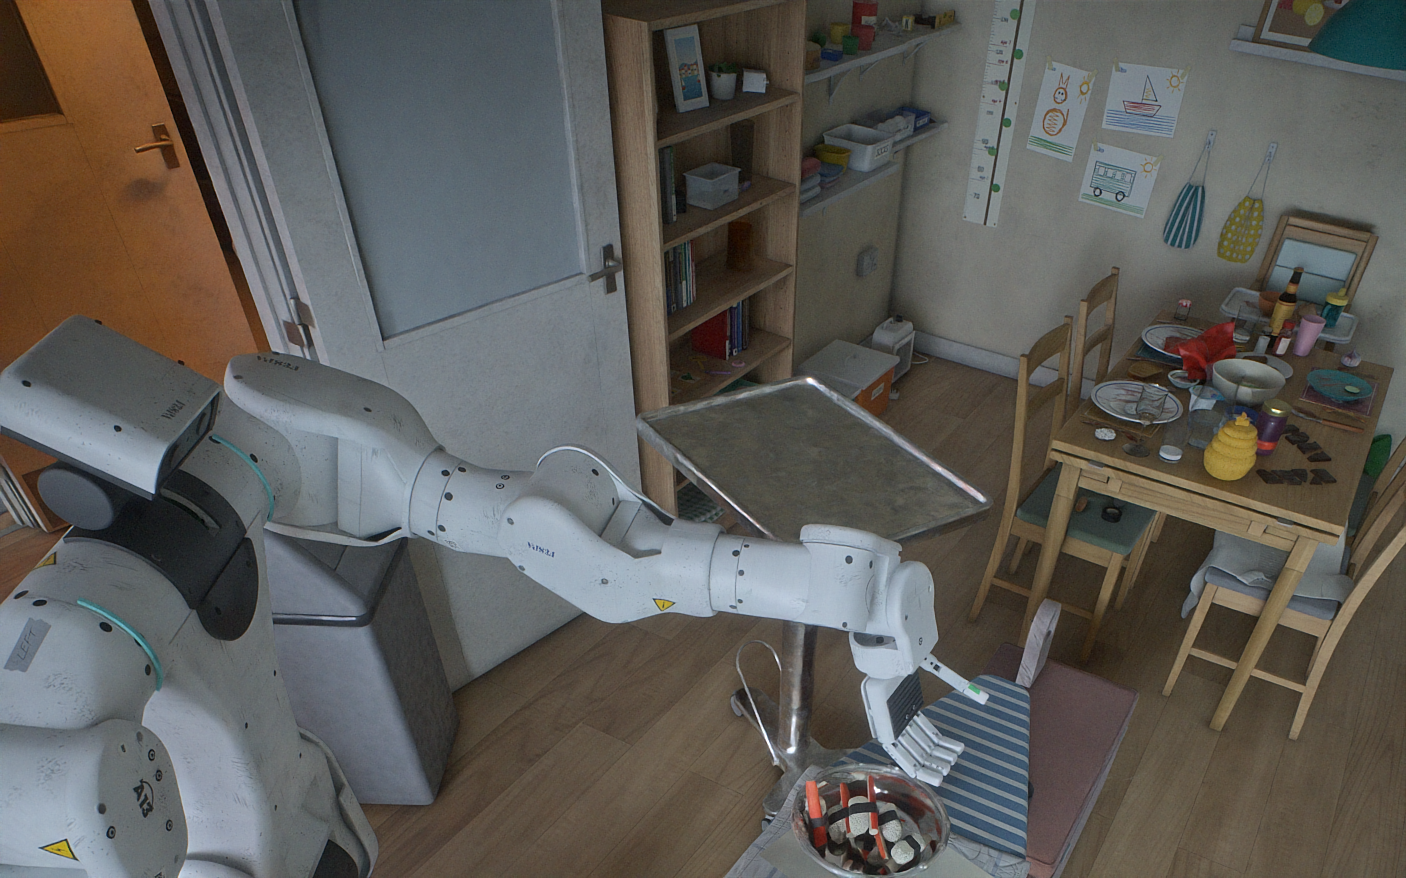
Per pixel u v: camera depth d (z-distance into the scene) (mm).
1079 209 4111
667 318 2886
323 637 2145
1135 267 4152
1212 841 2716
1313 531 2476
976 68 3960
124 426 641
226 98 1792
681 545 934
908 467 2109
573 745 2783
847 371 4080
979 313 4582
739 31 2877
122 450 641
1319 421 2832
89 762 616
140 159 2985
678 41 2561
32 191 2816
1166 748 2966
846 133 3718
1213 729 3042
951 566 3553
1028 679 2456
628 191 2547
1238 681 2893
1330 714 3136
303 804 1060
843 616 938
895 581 976
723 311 3160
